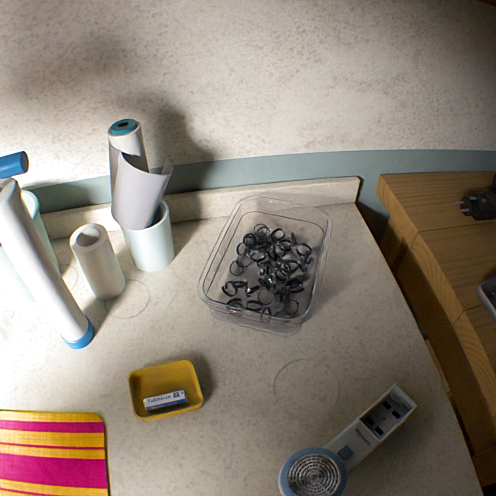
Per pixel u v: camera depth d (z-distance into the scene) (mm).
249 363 433
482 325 407
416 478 323
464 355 504
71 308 393
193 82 452
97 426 360
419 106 535
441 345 572
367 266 542
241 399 400
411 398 395
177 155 531
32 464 311
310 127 538
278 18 404
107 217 561
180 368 421
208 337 456
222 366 429
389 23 423
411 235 546
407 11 409
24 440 331
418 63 475
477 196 555
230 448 358
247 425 377
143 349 440
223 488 324
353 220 612
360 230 596
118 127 385
